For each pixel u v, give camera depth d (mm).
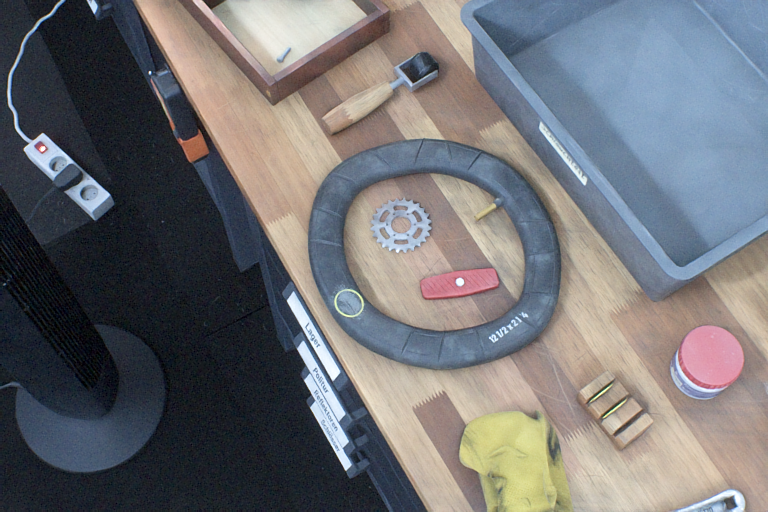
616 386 1114
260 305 2095
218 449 1958
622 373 1149
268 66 1323
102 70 2354
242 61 1298
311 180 1258
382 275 1202
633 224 1091
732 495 1074
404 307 1184
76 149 2254
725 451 1109
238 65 1324
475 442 1101
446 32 1358
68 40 2393
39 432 1947
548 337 1168
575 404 1133
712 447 1111
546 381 1145
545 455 1073
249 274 2126
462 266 1207
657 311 1182
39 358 1595
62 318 1577
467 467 1102
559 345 1164
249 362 2041
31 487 1922
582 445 1112
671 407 1131
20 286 1527
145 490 1922
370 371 1150
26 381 1711
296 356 2047
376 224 1226
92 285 2109
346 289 1164
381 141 1282
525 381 1145
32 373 1661
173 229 2171
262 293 2107
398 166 1239
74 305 1640
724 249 1079
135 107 2308
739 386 1142
